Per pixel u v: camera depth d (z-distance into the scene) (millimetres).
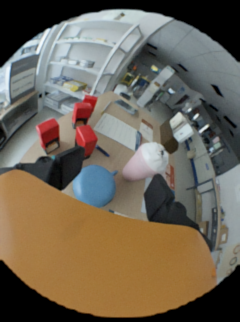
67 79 798
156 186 80
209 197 1658
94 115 391
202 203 1778
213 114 3955
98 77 639
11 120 555
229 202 1010
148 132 552
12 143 586
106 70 791
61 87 770
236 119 1214
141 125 550
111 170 311
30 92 534
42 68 517
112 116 437
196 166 2570
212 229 813
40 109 979
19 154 631
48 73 730
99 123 370
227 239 488
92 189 192
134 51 513
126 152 381
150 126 611
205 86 1938
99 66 744
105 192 203
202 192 1878
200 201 1665
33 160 190
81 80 931
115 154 349
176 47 801
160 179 82
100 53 569
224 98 1212
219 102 1829
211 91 1796
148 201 83
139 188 333
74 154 69
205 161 2273
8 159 510
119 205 269
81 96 850
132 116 555
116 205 265
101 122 378
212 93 1853
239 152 2213
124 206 275
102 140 348
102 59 651
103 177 217
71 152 67
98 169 220
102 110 437
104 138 357
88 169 209
